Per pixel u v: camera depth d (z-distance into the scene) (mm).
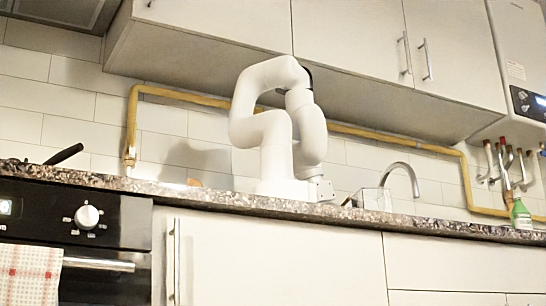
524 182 2848
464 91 2300
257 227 1341
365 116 2323
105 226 1114
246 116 1666
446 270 1601
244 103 1685
